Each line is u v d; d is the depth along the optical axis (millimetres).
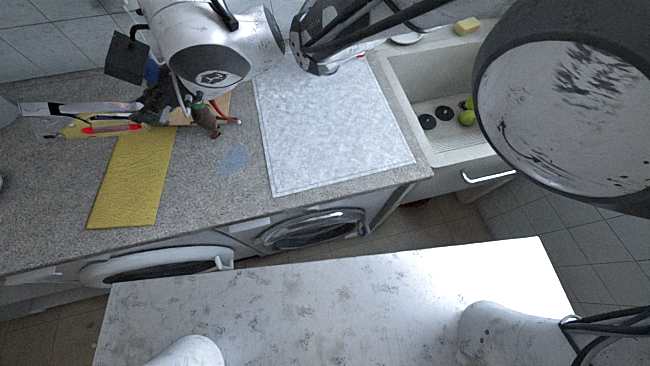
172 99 418
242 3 710
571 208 974
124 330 482
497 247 552
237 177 613
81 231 554
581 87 71
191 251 799
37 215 570
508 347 371
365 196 768
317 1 270
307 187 599
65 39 685
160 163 627
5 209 576
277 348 470
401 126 681
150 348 470
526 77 84
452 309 499
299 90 735
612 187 82
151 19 269
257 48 332
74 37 686
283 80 753
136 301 504
